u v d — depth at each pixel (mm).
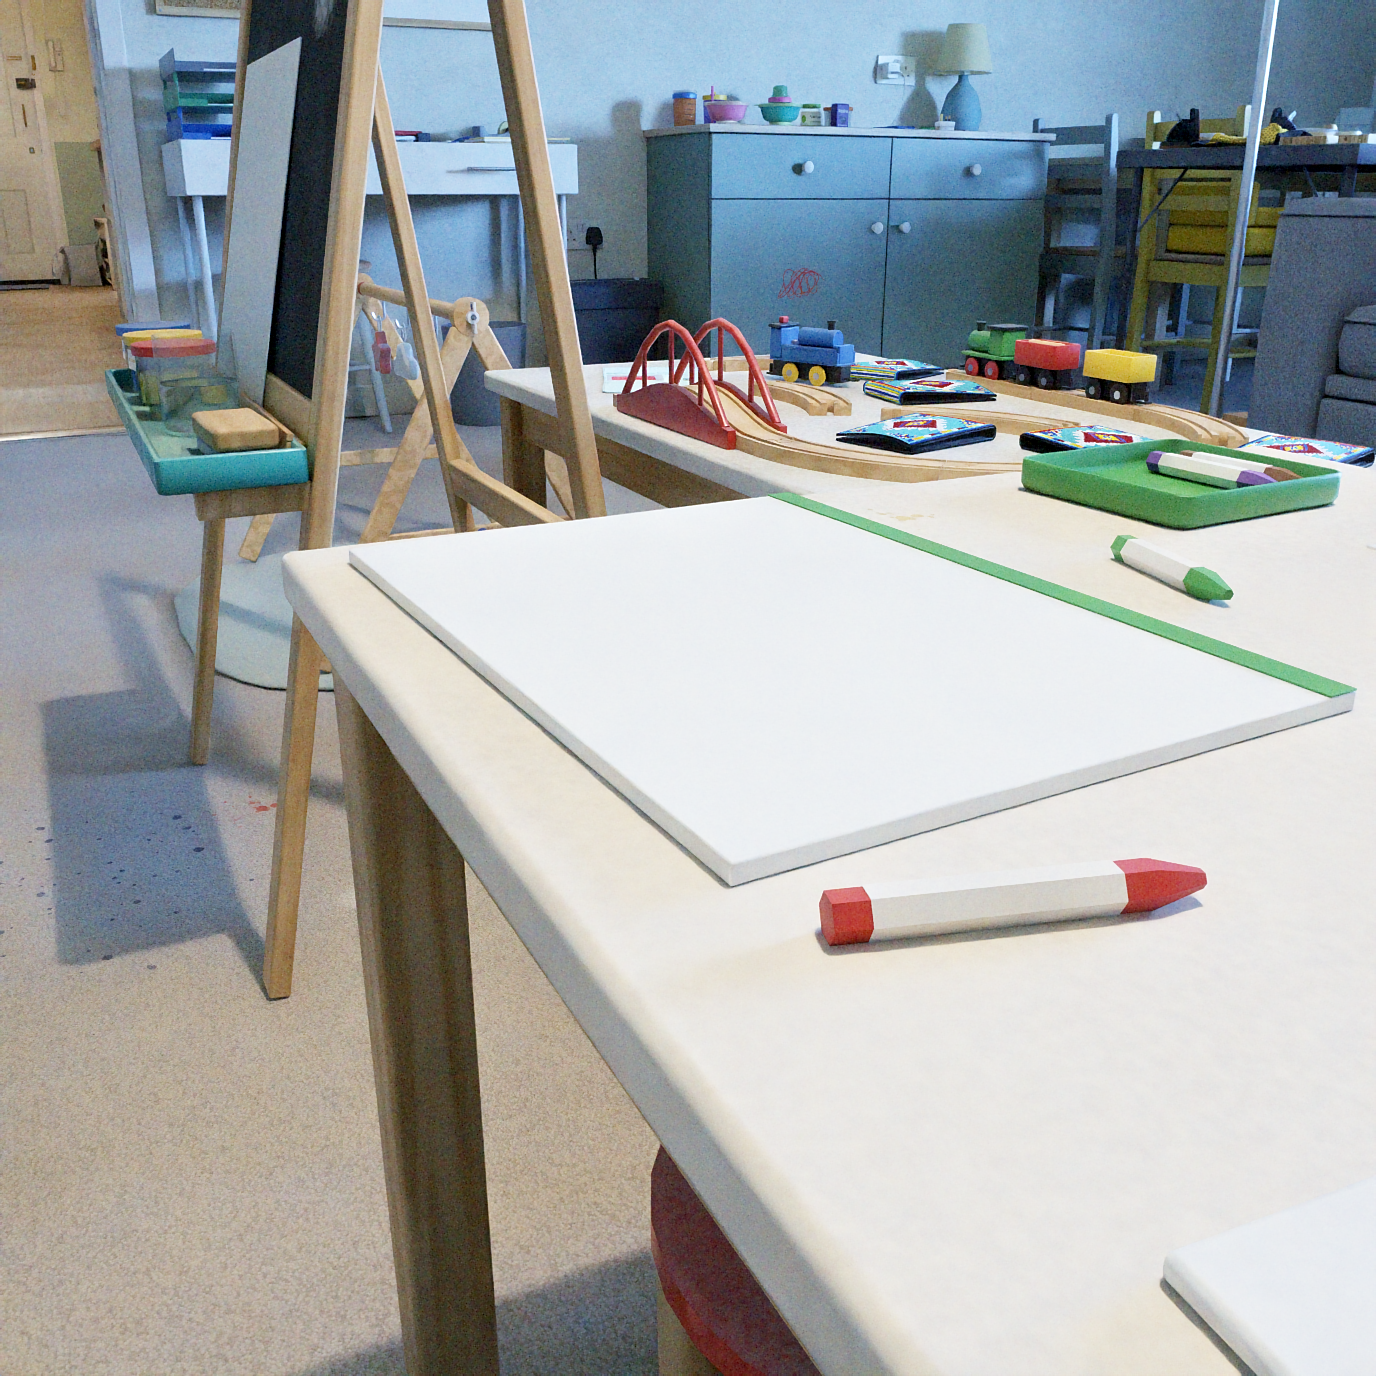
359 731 519
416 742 358
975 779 314
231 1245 811
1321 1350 159
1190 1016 233
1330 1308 165
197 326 3490
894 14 4158
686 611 439
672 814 296
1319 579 499
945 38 4159
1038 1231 185
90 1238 816
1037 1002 238
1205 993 240
